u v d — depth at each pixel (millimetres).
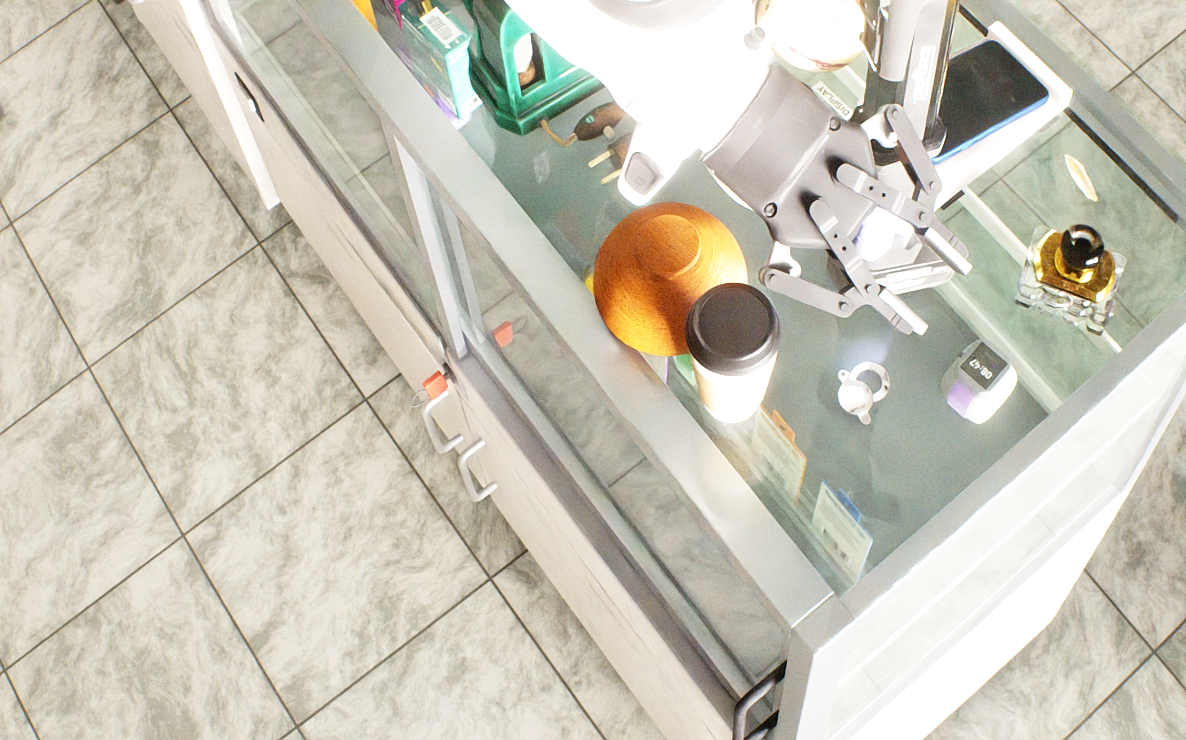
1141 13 2401
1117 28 2389
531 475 1602
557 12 834
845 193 881
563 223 1695
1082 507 1481
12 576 2098
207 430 2181
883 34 840
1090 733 1881
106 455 2175
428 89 1701
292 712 1980
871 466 1536
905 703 1474
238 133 2085
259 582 2068
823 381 1583
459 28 1429
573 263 1671
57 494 2152
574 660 1985
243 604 2055
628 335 1096
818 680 1071
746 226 1675
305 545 2088
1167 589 1958
